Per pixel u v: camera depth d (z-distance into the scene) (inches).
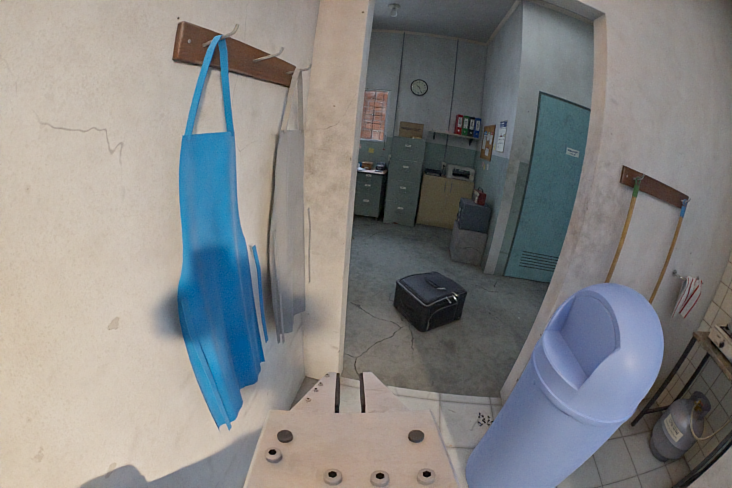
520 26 82.50
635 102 29.57
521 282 119.18
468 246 129.00
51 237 8.53
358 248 136.17
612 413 20.78
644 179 33.58
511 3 82.84
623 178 34.70
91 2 5.54
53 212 8.47
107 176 12.00
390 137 178.90
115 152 12.16
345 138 41.76
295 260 42.37
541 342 31.79
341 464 3.18
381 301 96.66
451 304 83.82
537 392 28.90
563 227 109.58
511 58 98.33
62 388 8.63
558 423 25.17
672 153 30.44
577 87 85.26
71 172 9.22
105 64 8.92
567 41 77.84
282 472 2.92
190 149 16.85
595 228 39.65
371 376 6.68
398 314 90.60
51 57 5.12
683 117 26.82
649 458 33.74
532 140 98.92
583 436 23.02
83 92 8.28
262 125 29.55
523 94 92.39
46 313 8.24
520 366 54.76
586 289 29.04
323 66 37.68
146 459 14.88
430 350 75.84
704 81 21.20
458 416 55.31
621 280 41.84
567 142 95.69
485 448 37.88
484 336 82.72
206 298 21.53
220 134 19.69
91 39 7.07
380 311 91.24
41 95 5.59
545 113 93.34
